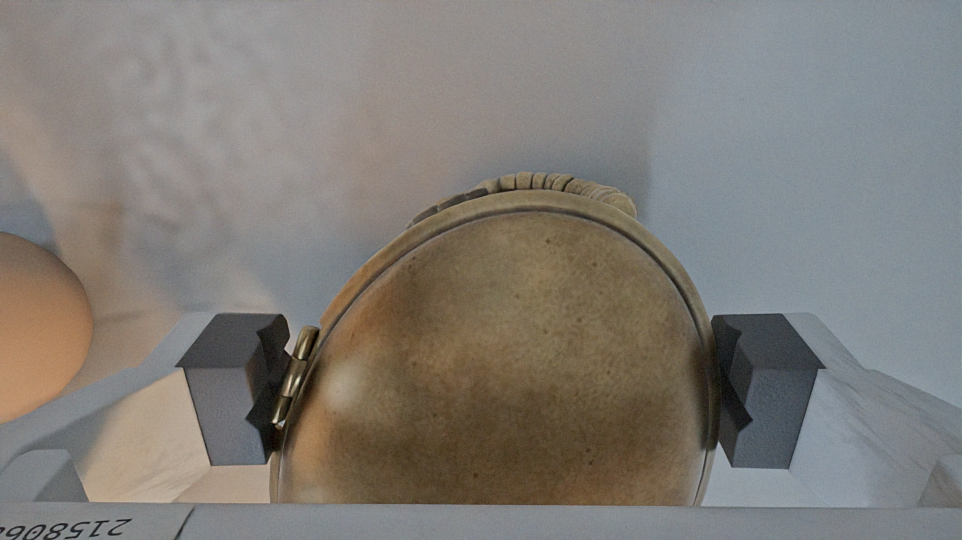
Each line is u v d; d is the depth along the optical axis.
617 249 0.082
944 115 0.138
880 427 0.075
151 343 0.153
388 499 0.077
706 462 0.090
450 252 0.081
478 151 0.143
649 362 0.079
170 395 0.082
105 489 0.077
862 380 0.078
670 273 0.085
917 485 0.072
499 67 0.139
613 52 0.138
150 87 0.142
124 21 0.140
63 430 0.070
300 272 0.149
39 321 0.123
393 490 0.077
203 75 0.141
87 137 0.145
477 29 0.138
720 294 0.147
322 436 0.082
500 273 0.079
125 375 0.081
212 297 0.151
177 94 0.142
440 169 0.144
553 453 0.076
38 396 0.128
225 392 0.085
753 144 0.140
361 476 0.079
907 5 0.134
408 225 0.110
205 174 0.145
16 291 0.120
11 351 0.118
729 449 0.090
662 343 0.080
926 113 0.138
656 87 0.139
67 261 0.150
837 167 0.141
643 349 0.079
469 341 0.077
